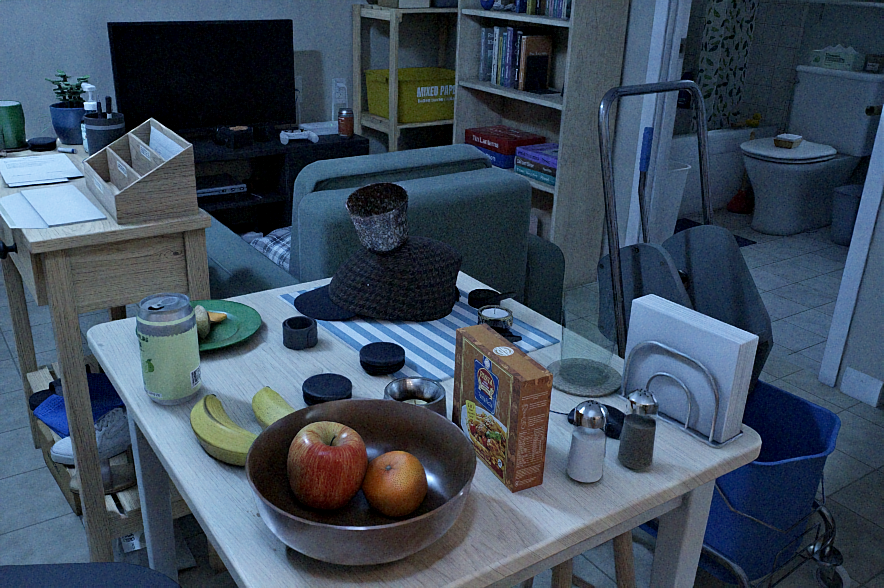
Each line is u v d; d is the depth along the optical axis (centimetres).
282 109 347.6
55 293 137.2
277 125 368.3
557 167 310.1
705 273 177.0
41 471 208.3
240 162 364.5
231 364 107.1
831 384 262.7
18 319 203.4
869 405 253.1
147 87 314.0
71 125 189.8
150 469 121.3
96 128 172.2
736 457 91.3
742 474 151.5
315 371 106.0
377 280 119.0
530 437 81.6
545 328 120.5
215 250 188.9
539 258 196.0
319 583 70.7
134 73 309.7
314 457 74.6
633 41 304.5
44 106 313.0
